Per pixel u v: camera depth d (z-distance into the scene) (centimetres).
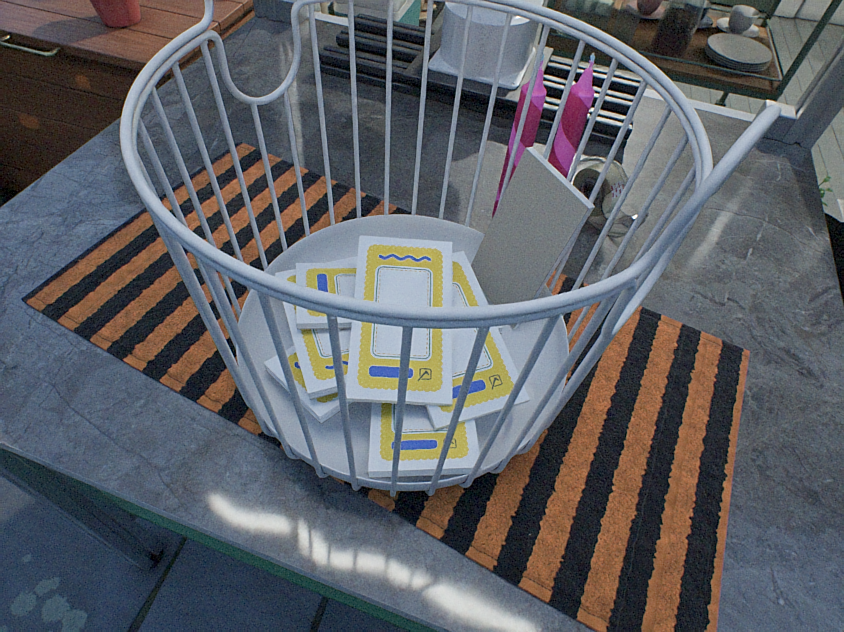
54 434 41.5
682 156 70.9
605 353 49.3
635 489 41.4
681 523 40.0
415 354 39.8
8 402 42.9
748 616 36.7
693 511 40.6
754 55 158.6
